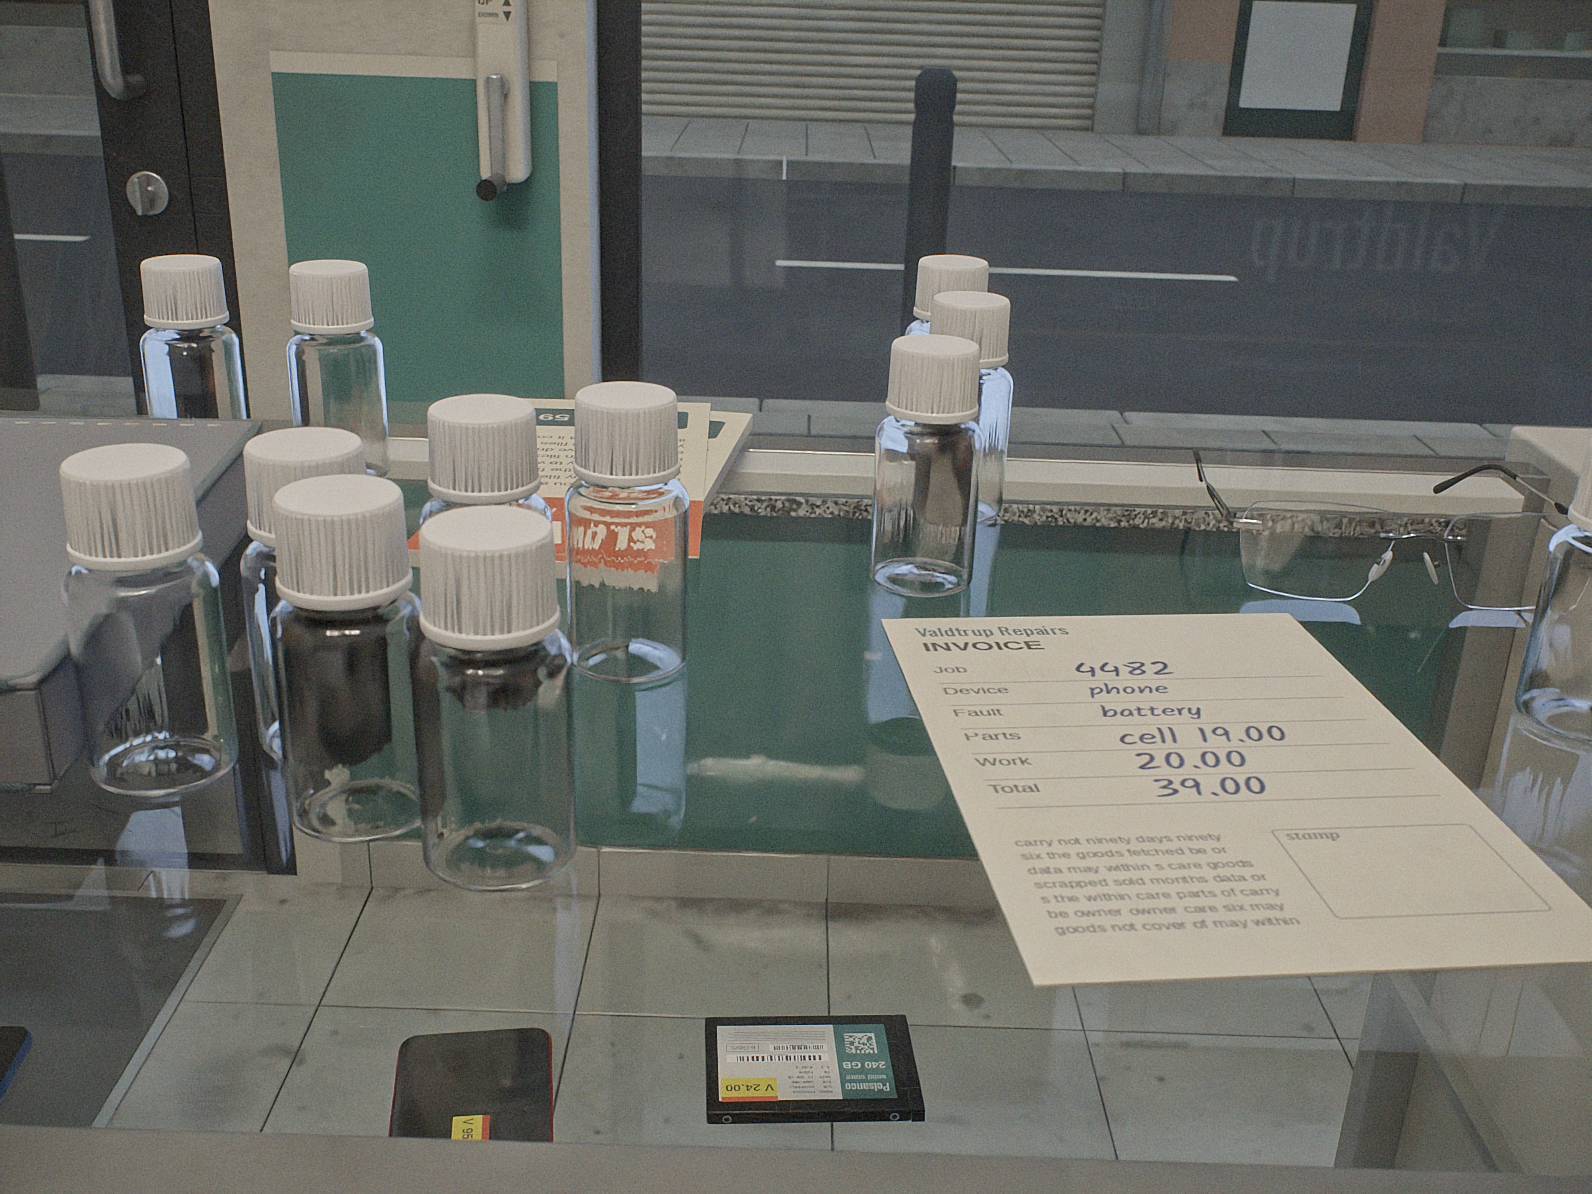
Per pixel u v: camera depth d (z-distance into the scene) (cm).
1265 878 40.4
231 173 174.9
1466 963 37.2
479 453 45.1
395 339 181.8
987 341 62.0
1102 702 49.6
